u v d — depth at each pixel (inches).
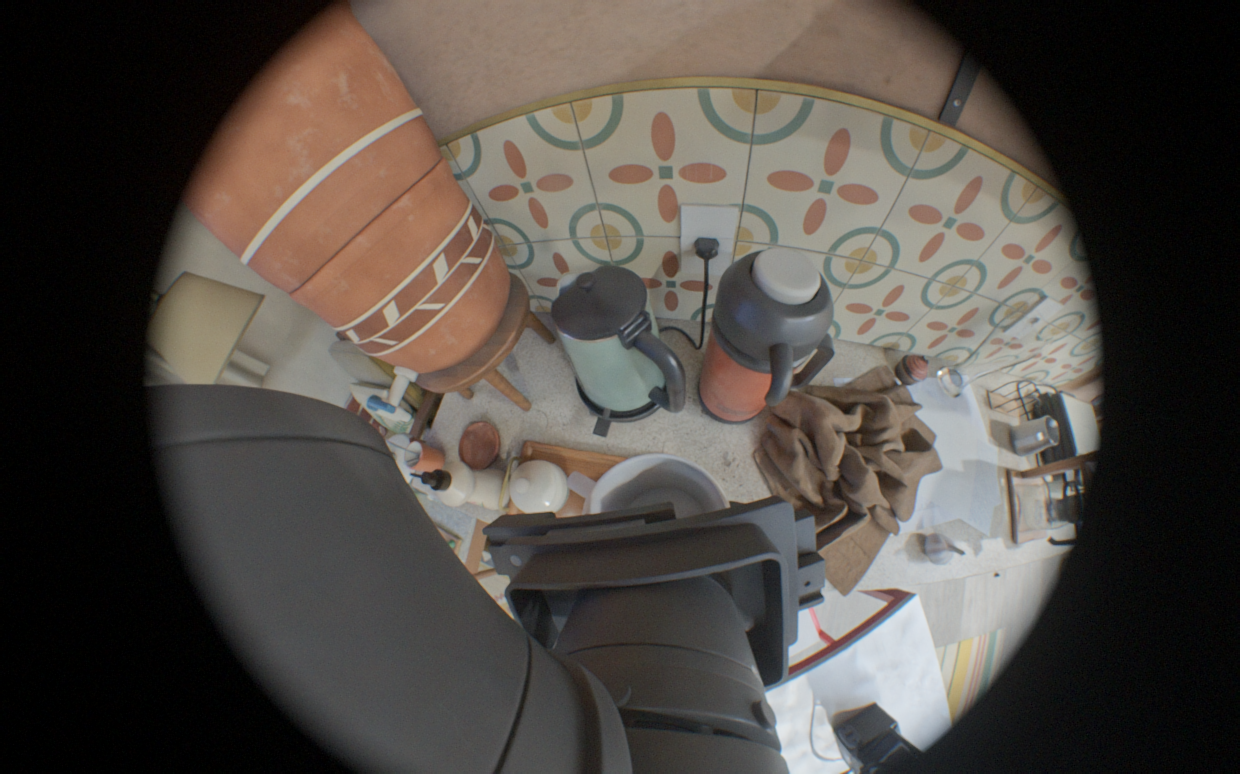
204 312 6.89
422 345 10.46
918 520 11.05
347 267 6.23
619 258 16.46
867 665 8.67
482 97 7.98
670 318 21.30
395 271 7.65
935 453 10.72
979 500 9.80
